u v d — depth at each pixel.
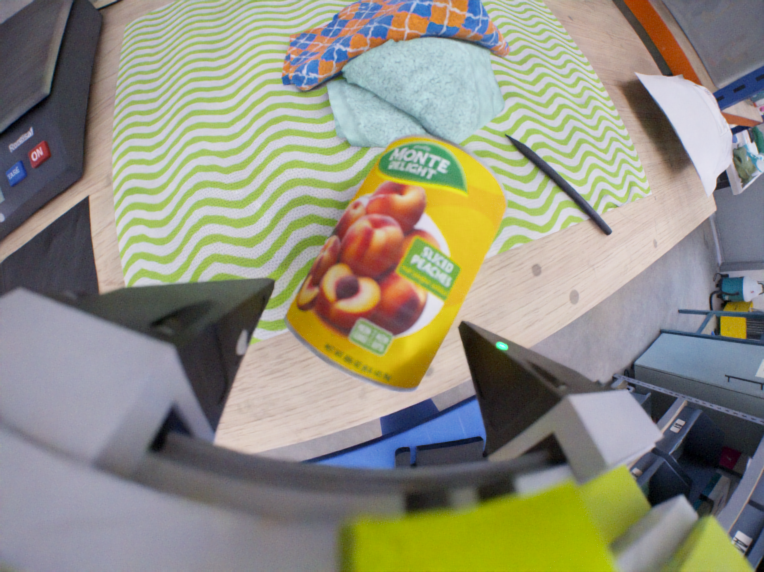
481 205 0.093
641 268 0.202
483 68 0.140
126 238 0.131
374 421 1.036
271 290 0.090
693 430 0.683
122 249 0.130
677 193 0.227
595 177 0.193
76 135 0.108
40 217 0.112
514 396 0.069
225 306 0.054
